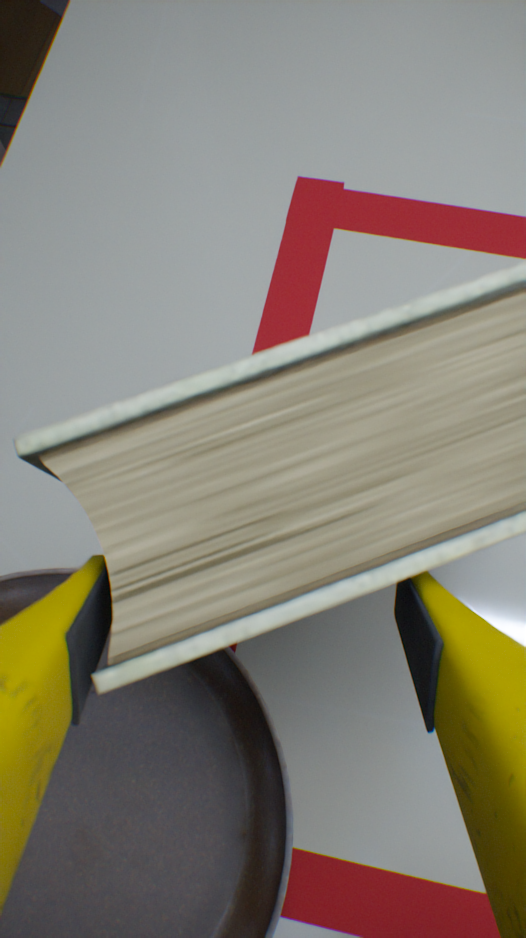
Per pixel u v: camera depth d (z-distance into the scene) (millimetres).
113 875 314
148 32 473
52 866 317
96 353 401
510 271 131
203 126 446
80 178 440
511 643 111
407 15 463
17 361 403
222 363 394
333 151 433
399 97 442
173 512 127
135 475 127
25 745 93
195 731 331
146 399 126
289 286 406
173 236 422
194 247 418
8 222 433
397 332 133
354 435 130
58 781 328
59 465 127
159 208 429
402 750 328
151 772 326
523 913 77
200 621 124
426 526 128
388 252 408
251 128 442
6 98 1482
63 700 112
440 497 129
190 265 415
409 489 129
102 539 126
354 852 316
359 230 414
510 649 109
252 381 130
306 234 416
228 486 127
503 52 448
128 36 474
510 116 432
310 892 312
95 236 426
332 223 417
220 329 401
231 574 126
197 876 312
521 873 78
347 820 320
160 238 422
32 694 98
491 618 343
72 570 332
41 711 100
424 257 406
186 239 421
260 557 126
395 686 336
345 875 313
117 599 124
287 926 309
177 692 336
